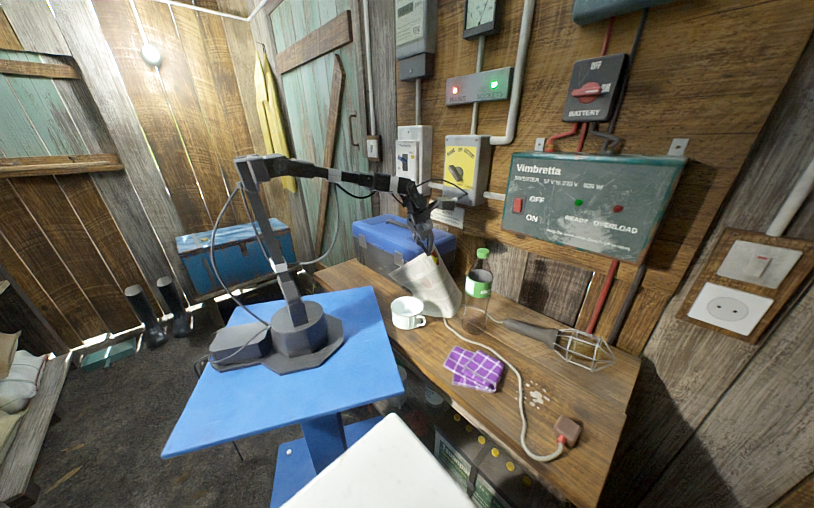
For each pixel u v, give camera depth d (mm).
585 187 538
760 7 389
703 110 457
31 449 1117
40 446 1141
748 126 428
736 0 402
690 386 604
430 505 342
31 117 1380
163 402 1404
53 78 1387
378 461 388
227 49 1780
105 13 1411
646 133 518
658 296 598
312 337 606
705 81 446
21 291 1456
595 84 521
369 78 1064
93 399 1425
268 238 515
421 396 1227
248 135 2012
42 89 1375
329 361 607
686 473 664
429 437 1062
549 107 627
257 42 1733
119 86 1521
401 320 716
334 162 1527
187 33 1634
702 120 461
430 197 1008
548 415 510
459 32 733
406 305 798
